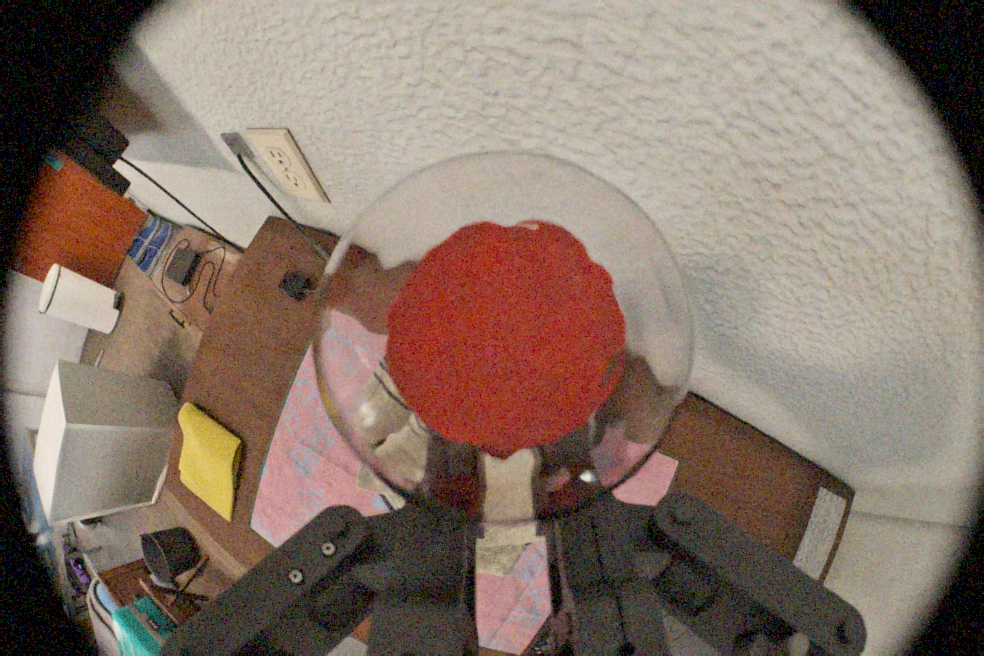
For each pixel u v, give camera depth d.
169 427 0.880
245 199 0.329
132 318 1.073
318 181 0.233
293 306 0.330
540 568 0.298
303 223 0.355
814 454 0.314
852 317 0.101
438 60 0.092
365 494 0.300
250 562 0.263
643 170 0.118
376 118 0.140
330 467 0.302
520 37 0.072
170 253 0.679
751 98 0.055
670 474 0.327
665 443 0.334
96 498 0.452
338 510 0.052
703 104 0.070
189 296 0.660
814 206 0.074
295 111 0.138
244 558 0.263
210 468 0.268
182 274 0.640
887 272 0.062
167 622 0.379
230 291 0.327
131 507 0.697
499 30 0.071
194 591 0.823
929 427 0.087
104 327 0.936
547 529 0.063
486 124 0.128
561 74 0.086
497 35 0.074
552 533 0.057
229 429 0.295
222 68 0.084
